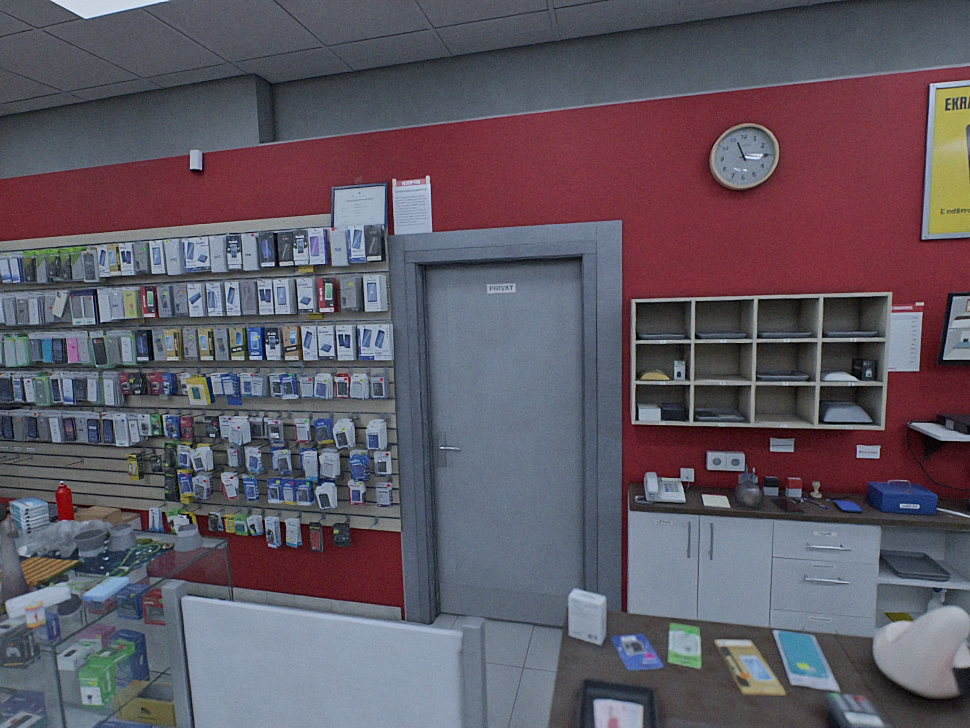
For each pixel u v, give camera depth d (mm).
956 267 2227
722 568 2334
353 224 2826
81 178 3270
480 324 2863
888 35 2435
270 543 3108
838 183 2298
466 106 2944
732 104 2362
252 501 3212
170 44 2696
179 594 1622
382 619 3092
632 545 2419
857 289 2327
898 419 2346
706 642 1325
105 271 3180
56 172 3312
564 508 2868
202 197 3075
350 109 3109
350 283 2781
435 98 2980
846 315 2342
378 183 2791
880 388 2147
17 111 3478
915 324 2285
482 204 2685
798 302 2383
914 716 1063
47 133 3467
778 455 2484
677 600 2398
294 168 2913
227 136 3146
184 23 2504
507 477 2926
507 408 2881
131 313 3152
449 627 2997
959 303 2132
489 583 3026
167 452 3193
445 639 1413
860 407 2202
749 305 2280
